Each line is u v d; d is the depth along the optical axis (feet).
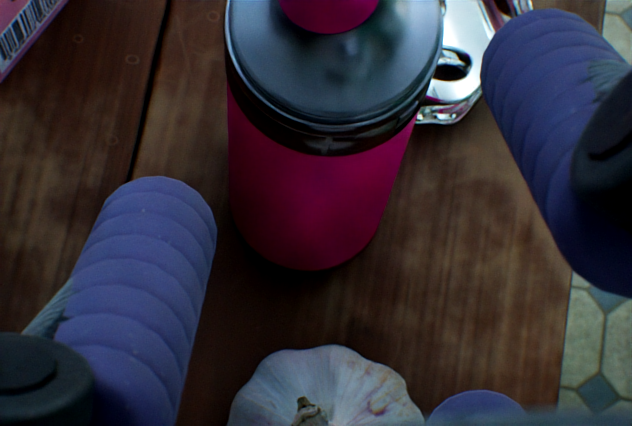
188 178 1.464
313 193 1.156
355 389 1.261
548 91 0.392
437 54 1.020
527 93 0.409
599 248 0.341
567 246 0.343
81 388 0.343
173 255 0.440
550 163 0.358
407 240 1.457
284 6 0.969
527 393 1.413
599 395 4.254
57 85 1.488
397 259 1.449
